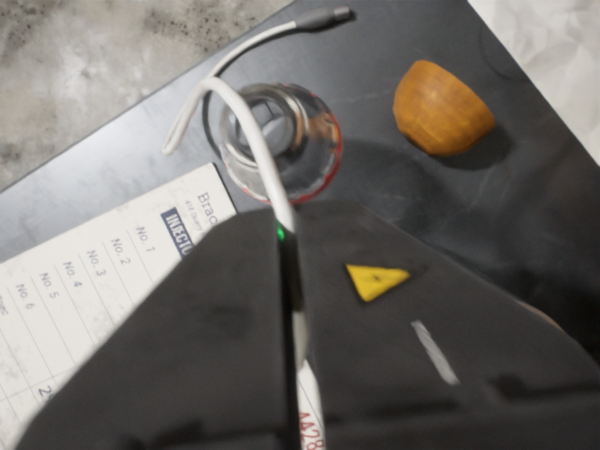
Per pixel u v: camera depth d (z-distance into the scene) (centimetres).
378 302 7.5
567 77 28.5
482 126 24.7
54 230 31.3
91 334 31.5
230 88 12.4
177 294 8.6
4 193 31.2
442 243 30.0
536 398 5.5
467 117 24.1
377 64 29.3
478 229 29.8
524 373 5.9
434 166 29.6
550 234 29.6
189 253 9.9
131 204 30.5
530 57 28.5
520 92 29.0
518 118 29.1
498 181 29.5
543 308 30.1
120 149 30.6
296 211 11.0
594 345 30.1
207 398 6.2
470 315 7.0
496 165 29.4
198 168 30.1
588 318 30.0
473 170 29.5
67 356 31.7
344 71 29.4
